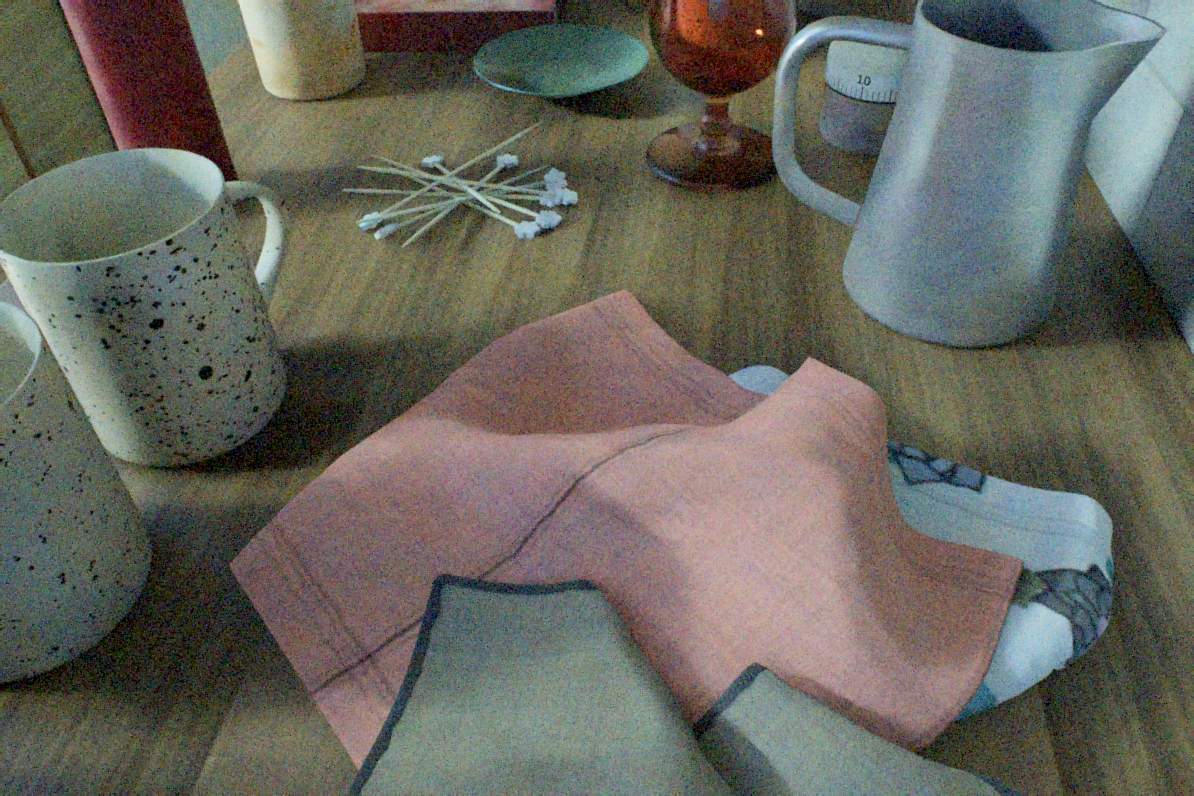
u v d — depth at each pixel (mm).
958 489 354
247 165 562
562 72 638
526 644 297
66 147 1831
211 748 285
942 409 391
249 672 300
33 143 1738
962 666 276
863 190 525
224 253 340
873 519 300
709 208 513
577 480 320
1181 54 435
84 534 292
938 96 367
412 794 260
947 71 359
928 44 363
